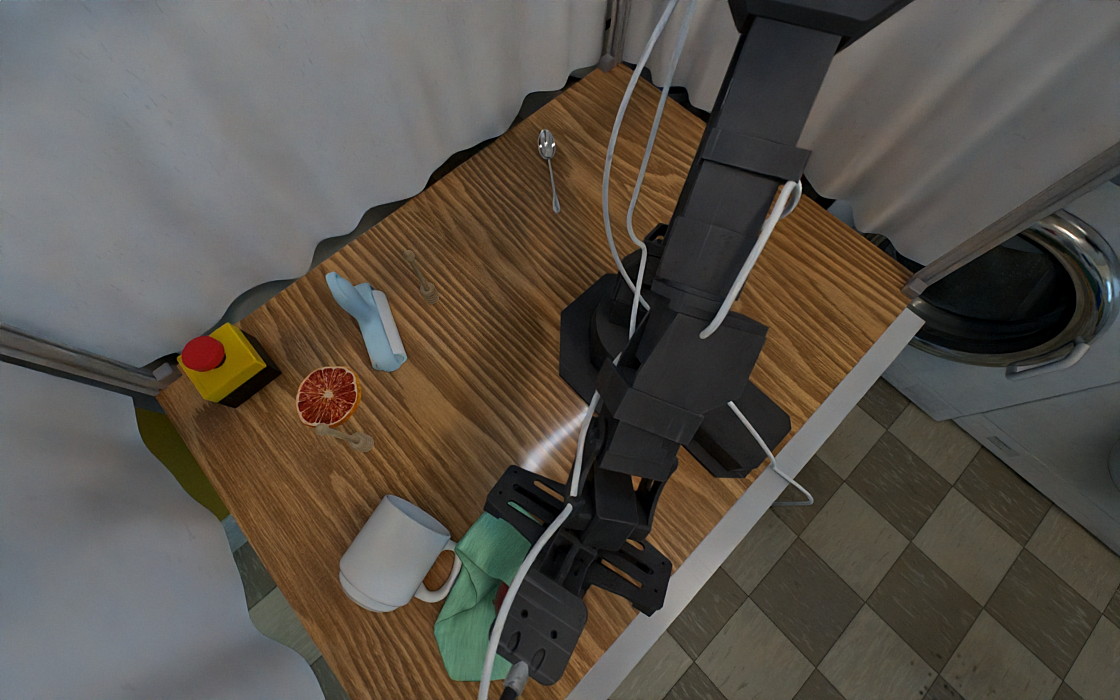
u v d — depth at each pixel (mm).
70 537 342
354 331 581
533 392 553
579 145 687
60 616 305
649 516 289
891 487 1325
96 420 488
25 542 312
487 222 639
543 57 672
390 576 413
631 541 494
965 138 473
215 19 368
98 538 362
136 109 364
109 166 397
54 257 407
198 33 367
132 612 352
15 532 312
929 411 1366
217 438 534
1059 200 429
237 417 543
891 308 591
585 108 713
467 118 638
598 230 634
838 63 530
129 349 533
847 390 556
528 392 553
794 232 632
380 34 470
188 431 537
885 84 513
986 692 1151
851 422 1391
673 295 237
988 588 1233
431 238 630
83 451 440
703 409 257
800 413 543
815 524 1290
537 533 328
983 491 1320
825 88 560
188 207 462
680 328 240
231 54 391
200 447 531
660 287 244
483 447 530
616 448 261
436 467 522
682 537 495
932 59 459
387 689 448
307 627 467
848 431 1382
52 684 283
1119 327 867
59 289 426
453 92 593
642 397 250
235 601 460
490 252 622
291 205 556
